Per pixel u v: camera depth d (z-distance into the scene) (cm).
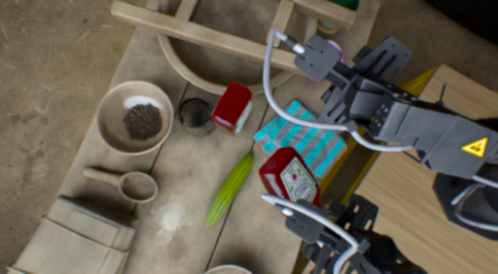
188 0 55.3
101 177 61.7
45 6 135.0
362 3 70.1
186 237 61.6
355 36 68.8
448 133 29.3
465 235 68.9
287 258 60.9
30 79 129.6
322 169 63.2
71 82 129.4
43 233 55.0
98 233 54.9
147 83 59.9
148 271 60.5
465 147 29.7
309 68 36.4
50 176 122.9
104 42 132.4
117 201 62.8
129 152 58.1
